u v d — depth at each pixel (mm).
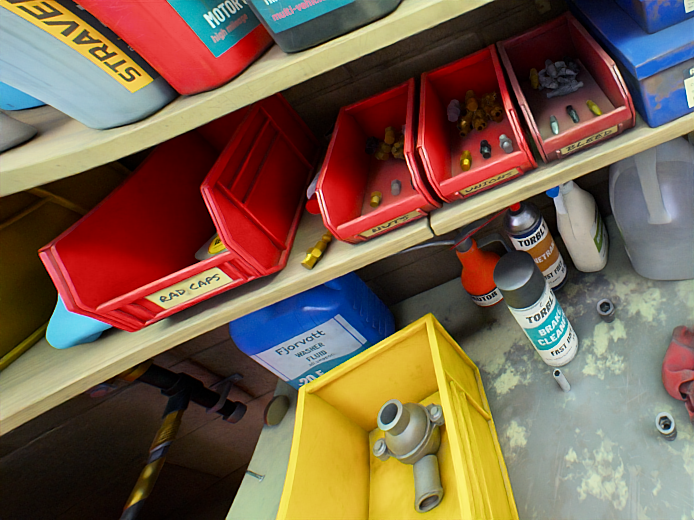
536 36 578
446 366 633
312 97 693
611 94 488
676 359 634
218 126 632
